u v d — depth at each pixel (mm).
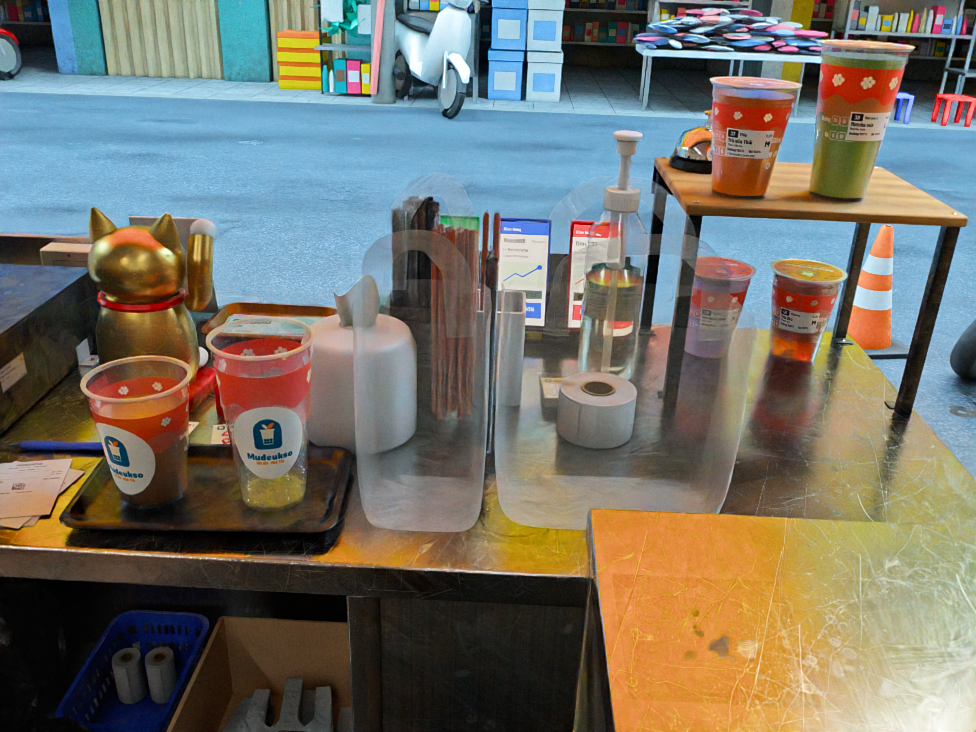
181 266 955
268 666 1440
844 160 960
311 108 8157
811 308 1130
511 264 1216
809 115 8833
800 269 1155
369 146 6605
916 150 7253
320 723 1295
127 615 1513
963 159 6966
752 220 5020
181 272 955
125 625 1513
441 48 7722
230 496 836
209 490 844
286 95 8860
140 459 783
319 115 7814
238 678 1453
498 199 5261
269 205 4962
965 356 2933
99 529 781
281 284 3782
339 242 4365
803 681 396
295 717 1299
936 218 941
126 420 760
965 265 4373
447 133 7209
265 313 1262
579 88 10130
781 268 1156
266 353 826
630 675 396
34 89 8705
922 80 12292
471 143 6848
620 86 10432
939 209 966
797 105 8626
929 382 3090
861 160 958
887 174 1127
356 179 5611
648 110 8752
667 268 4163
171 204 4914
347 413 895
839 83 931
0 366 925
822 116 961
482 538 795
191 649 1534
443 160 6232
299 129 7154
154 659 1425
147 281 933
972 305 3838
